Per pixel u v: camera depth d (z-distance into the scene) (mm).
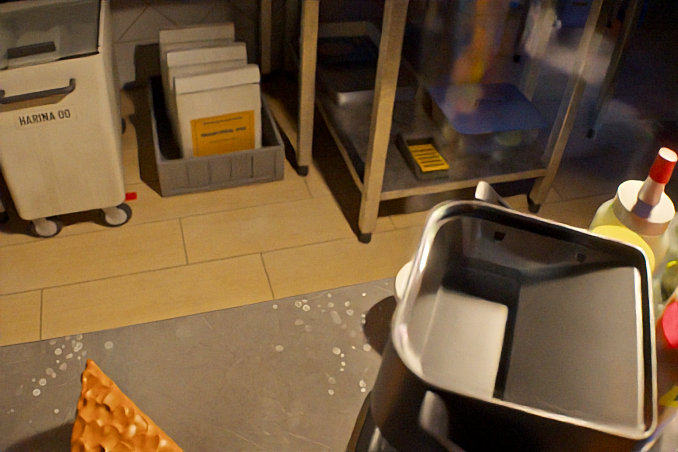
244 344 480
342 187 2003
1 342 1448
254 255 1752
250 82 1804
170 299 1610
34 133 1425
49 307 1549
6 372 436
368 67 2198
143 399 435
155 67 2342
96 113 1449
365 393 456
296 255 1765
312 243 1808
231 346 478
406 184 1722
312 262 1750
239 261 1731
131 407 359
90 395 361
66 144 1480
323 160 2100
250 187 1969
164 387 445
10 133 1400
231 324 493
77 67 1345
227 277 1684
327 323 502
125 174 1972
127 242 1749
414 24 2574
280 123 2245
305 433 428
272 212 1890
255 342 483
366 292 530
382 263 1768
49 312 1537
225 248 1763
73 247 1715
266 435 424
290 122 2254
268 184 1986
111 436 343
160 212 1852
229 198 1922
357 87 2087
